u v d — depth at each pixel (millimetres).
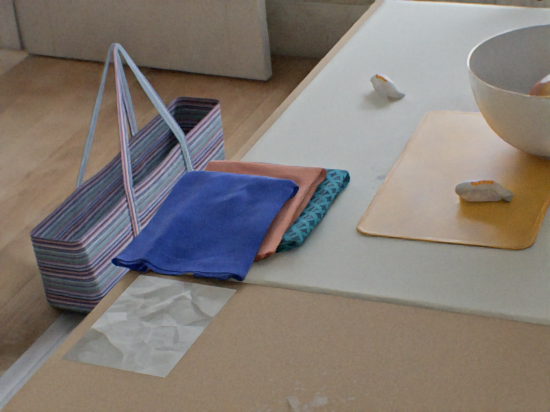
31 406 1461
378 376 1451
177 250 1698
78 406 1453
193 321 1574
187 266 1675
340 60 2189
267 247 1675
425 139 1914
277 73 4063
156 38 4110
